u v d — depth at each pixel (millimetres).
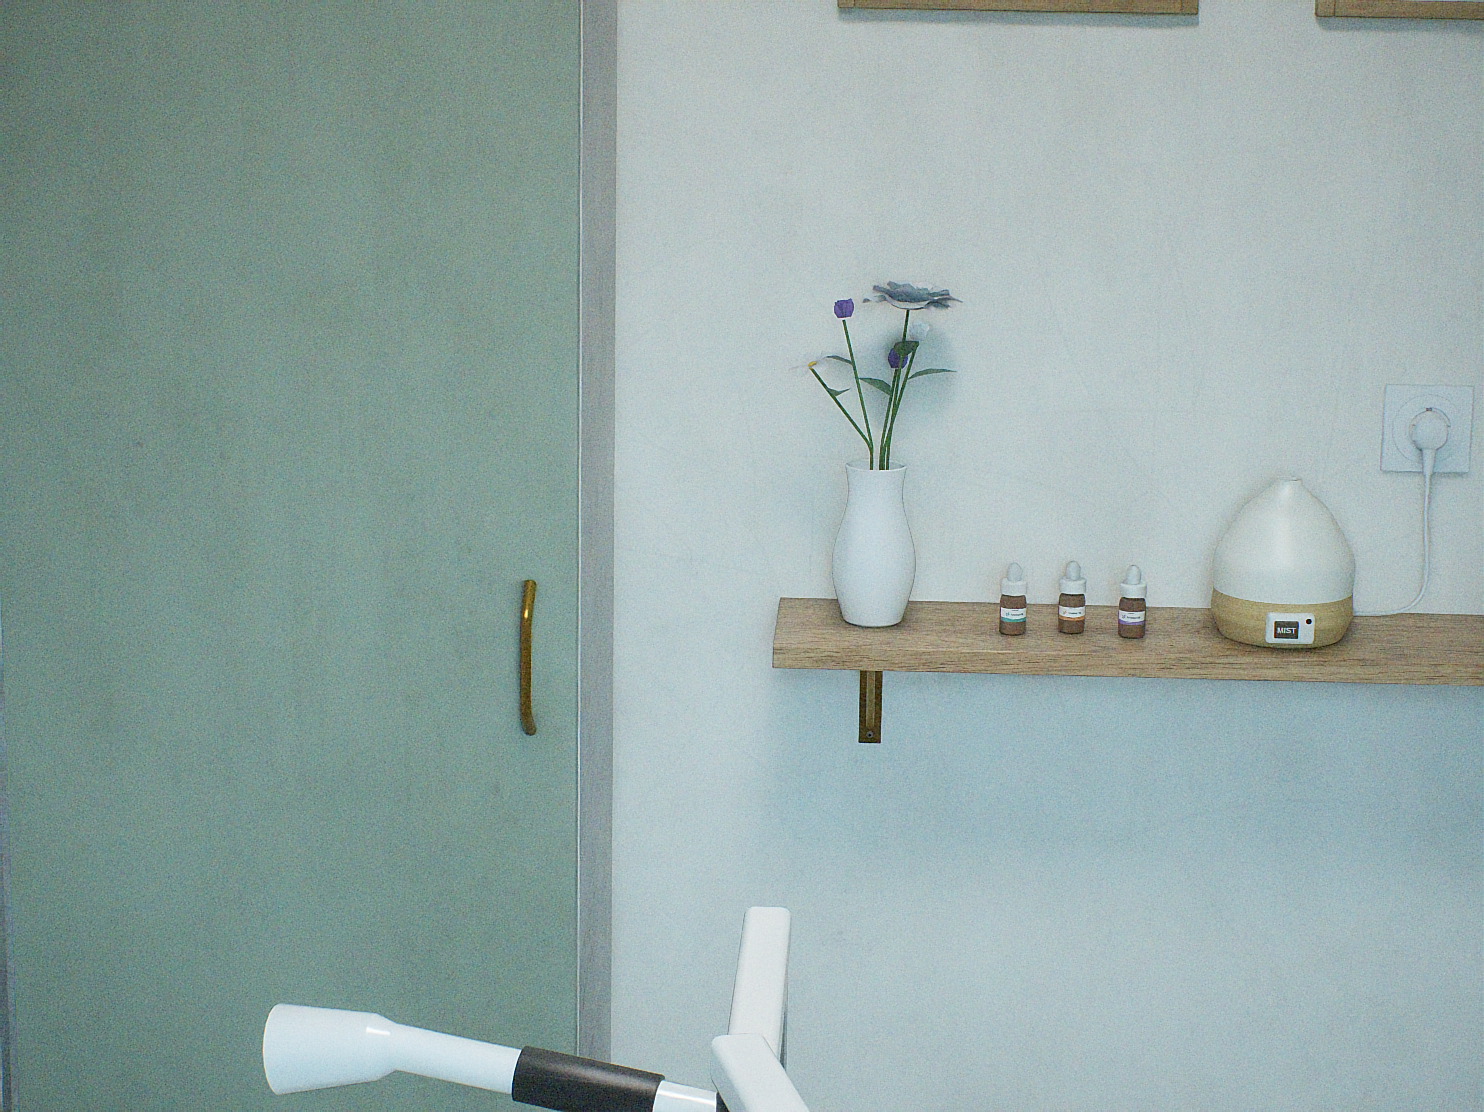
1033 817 3207
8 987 3150
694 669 3188
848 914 3236
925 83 3056
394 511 2784
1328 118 3048
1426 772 3180
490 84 2702
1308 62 3037
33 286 2754
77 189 2735
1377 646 3013
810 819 3216
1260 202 3067
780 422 3131
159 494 2789
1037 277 3091
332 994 2881
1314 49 3034
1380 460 3111
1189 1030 3248
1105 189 3070
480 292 2740
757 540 3158
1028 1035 3256
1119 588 3153
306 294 2746
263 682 2822
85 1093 2911
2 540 2804
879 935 3240
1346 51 3034
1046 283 3092
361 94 2708
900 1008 3255
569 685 2811
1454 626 3093
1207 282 3085
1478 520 3124
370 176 2722
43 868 2867
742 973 1546
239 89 2711
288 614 2807
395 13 2692
